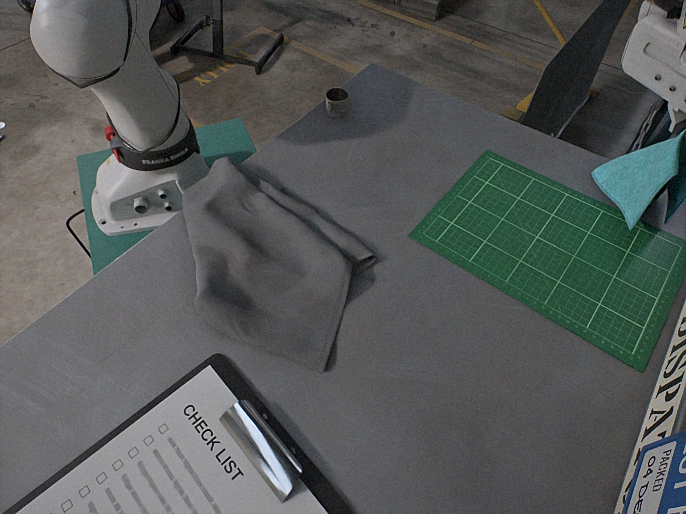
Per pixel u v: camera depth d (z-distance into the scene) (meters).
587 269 0.566
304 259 0.558
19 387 0.472
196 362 0.489
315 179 0.658
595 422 0.459
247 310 0.517
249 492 0.412
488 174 0.665
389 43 2.541
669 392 0.438
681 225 0.614
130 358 0.491
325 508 0.406
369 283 0.552
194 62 2.398
